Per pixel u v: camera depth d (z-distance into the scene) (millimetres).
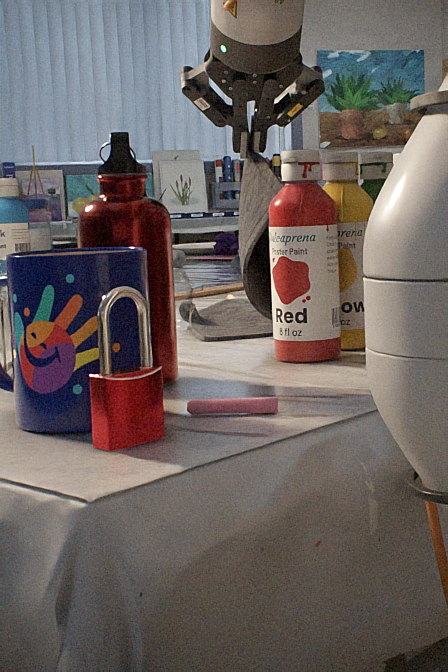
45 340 570
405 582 603
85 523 449
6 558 477
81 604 444
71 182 5752
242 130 915
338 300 791
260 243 1057
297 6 796
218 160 5923
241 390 680
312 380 711
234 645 499
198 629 475
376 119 6261
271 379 717
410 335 395
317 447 559
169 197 5886
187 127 6022
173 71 5952
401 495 606
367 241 418
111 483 471
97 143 5854
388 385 407
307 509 541
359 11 6202
